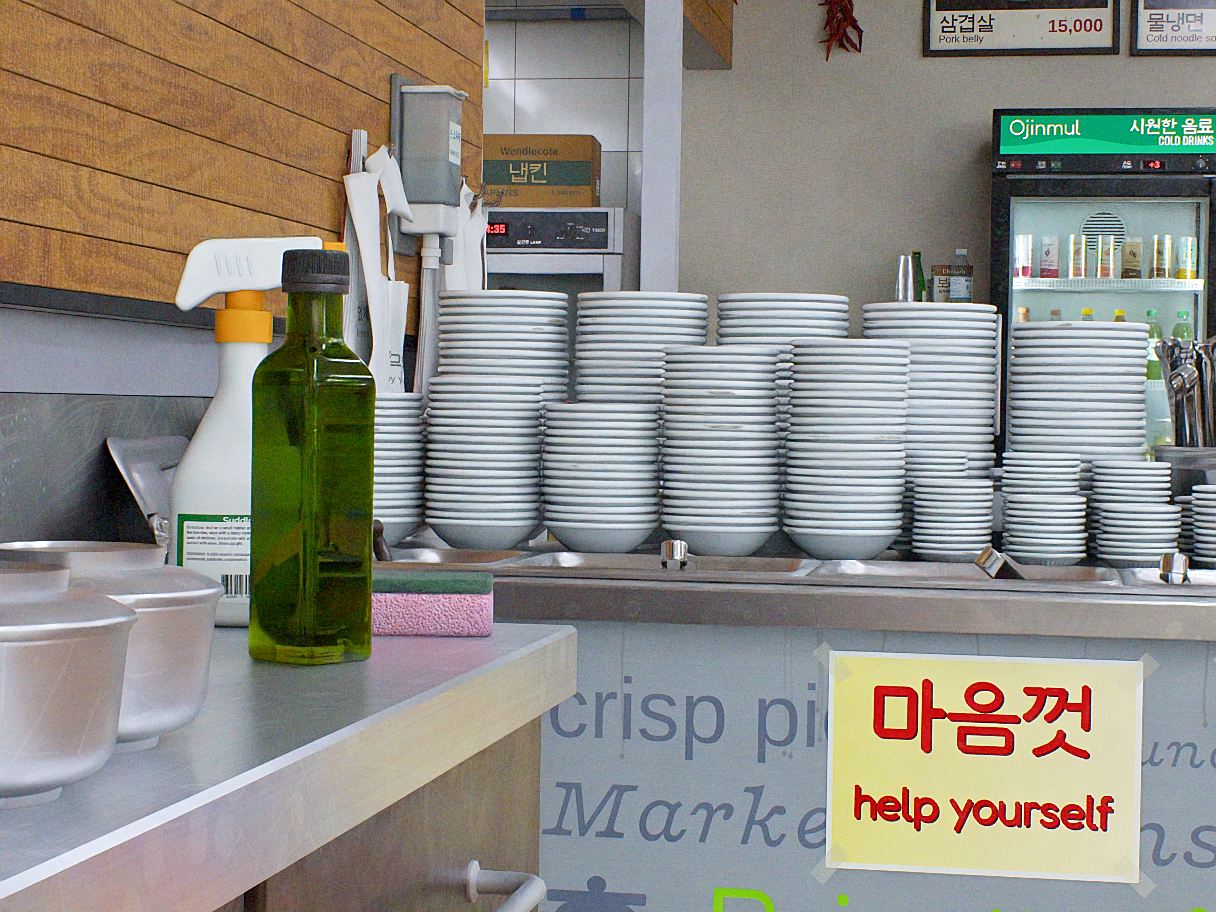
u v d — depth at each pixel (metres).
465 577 1.333
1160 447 2.893
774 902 2.410
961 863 2.375
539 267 7.554
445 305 3.037
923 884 2.383
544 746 2.451
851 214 7.697
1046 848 2.360
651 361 2.977
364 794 0.958
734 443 2.765
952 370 2.909
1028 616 2.341
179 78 2.704
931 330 2.903
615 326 2.979
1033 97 7.589
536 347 3.006
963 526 2.721
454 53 3.965
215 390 2.944
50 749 0.728
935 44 7.631
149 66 2.612
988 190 7.618
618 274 7.509
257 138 2.976
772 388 2.809
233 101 2.885
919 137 7.655
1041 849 2.361
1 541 2.342
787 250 7.736
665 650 2.427
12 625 0.713
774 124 7.737
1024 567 2.660
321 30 3.230
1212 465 2.838
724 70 7.764
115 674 0.753
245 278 1.358
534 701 1.282
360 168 3.345
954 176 7.637
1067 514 2.696
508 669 1.217
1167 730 2.339
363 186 3.313
